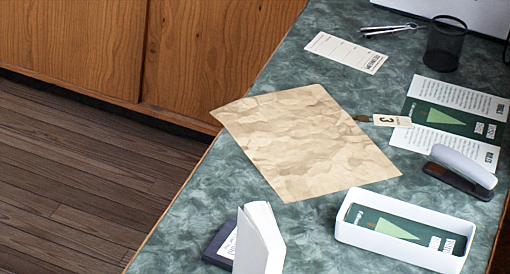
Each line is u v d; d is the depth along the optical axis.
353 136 2.239
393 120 2.290
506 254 1.958
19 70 3.860
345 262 1.924
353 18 2.638
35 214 3.361
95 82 3.751
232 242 1.929
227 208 2.030
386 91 2.386
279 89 2.367
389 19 2.646
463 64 2.499
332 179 2.118
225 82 3.565
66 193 3.455
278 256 1.687
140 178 3.543
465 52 2.543
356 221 1.986
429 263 1.904
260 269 1.715
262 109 2.299
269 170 2.130
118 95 3.735
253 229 1.725
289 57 2.475
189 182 2.086
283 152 2.181
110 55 3.677
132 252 3.250
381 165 2.164
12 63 3.865
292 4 3.347
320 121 2.276
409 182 2.125
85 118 3.792
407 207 1.994
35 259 3.194
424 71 2.463
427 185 2.120
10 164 3.554
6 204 3.389
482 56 2.533
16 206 3.385
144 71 3.677
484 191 2.079
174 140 3.723
